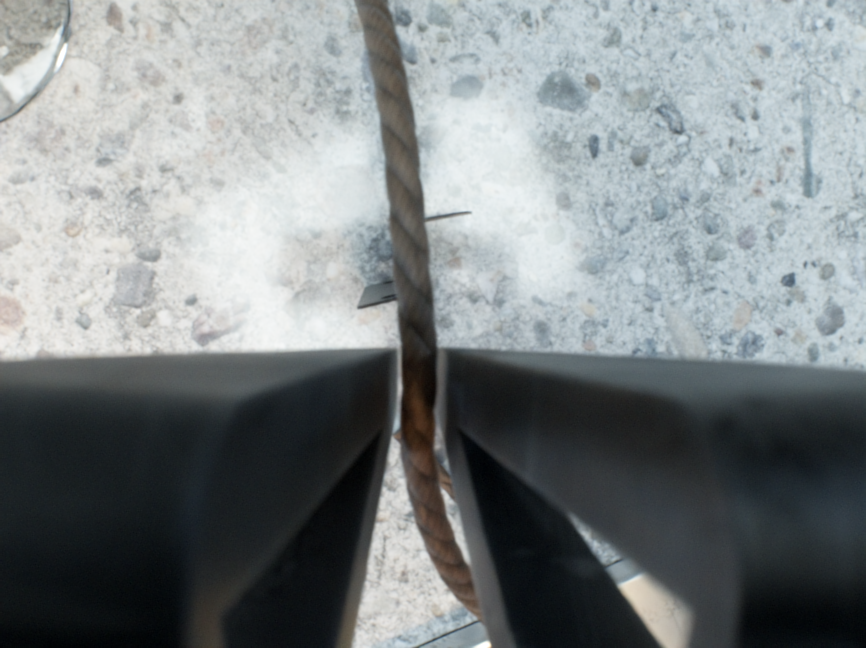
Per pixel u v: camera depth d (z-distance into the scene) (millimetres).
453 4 217
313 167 220
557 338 232
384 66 100
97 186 218
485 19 218
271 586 66
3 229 218
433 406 97
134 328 224
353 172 221
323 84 217
